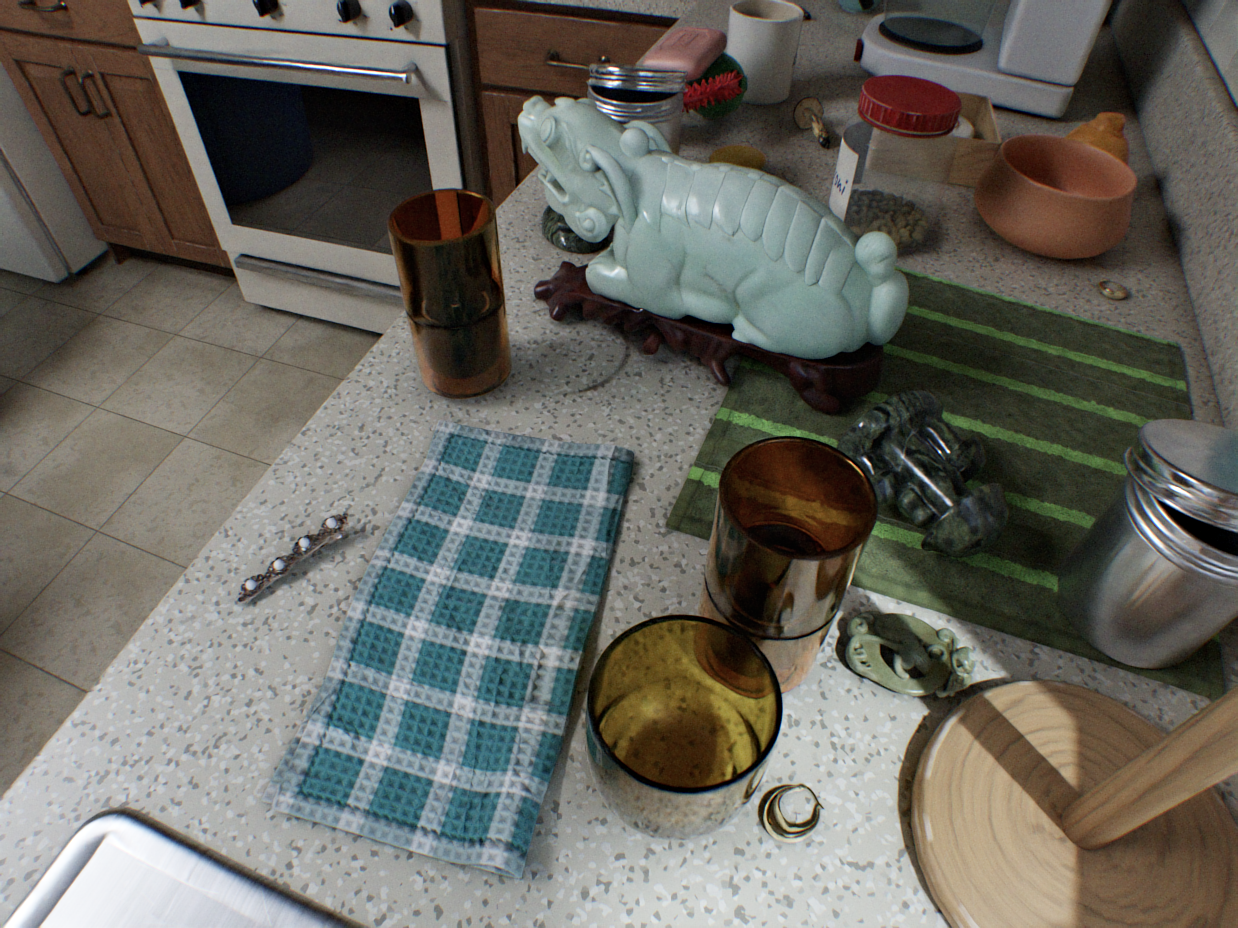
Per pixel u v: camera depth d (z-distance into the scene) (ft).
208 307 6.947
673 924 1.053
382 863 1.104
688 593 1.422
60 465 5.646
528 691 1.277
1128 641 1.255
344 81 4.676
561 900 1.074
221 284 7.186
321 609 1.393
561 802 1.171
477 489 1.560
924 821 1.102
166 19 4.876
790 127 2.697
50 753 1.196
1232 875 1.037
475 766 1.189
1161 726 1.235
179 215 6.413
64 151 6.337
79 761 1.189
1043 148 2.264
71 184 6.609
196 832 1.123
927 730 1.242
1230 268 1.855
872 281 1.547
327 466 1.622
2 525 5.255
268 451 5.743
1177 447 1.150
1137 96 2.918
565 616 1.366
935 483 1.427
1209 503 1.060
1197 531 1.329
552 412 1.728
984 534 1.351
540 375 1.808
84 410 6.049
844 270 1.528
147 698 1.267
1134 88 2.979
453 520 1.507
